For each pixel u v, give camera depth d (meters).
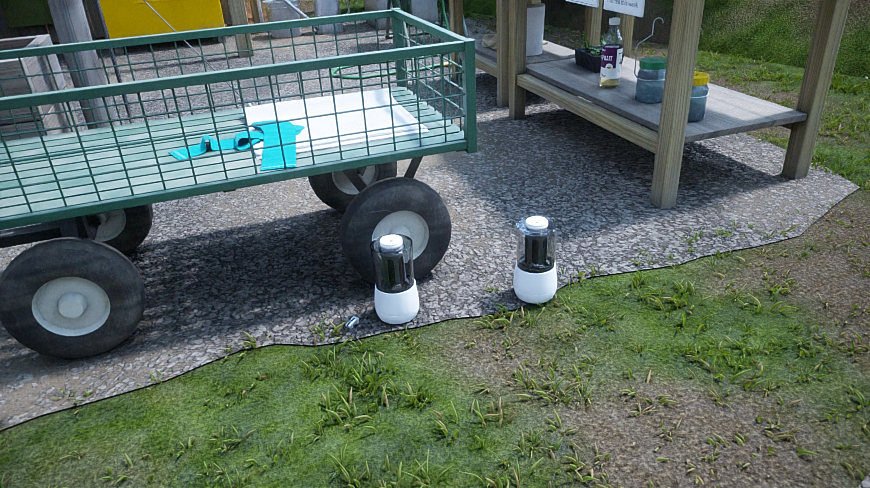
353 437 1.050
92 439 1.077
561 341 1.247
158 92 3.179
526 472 0.968
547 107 2.614
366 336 1.289
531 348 1.233
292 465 1.004
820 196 1.749
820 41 1.688
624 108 1.896
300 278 1.505
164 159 1.320
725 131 1.695
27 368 1.254
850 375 1.120
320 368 1.212
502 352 1.226
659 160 1.692
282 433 1.067
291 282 1.491
